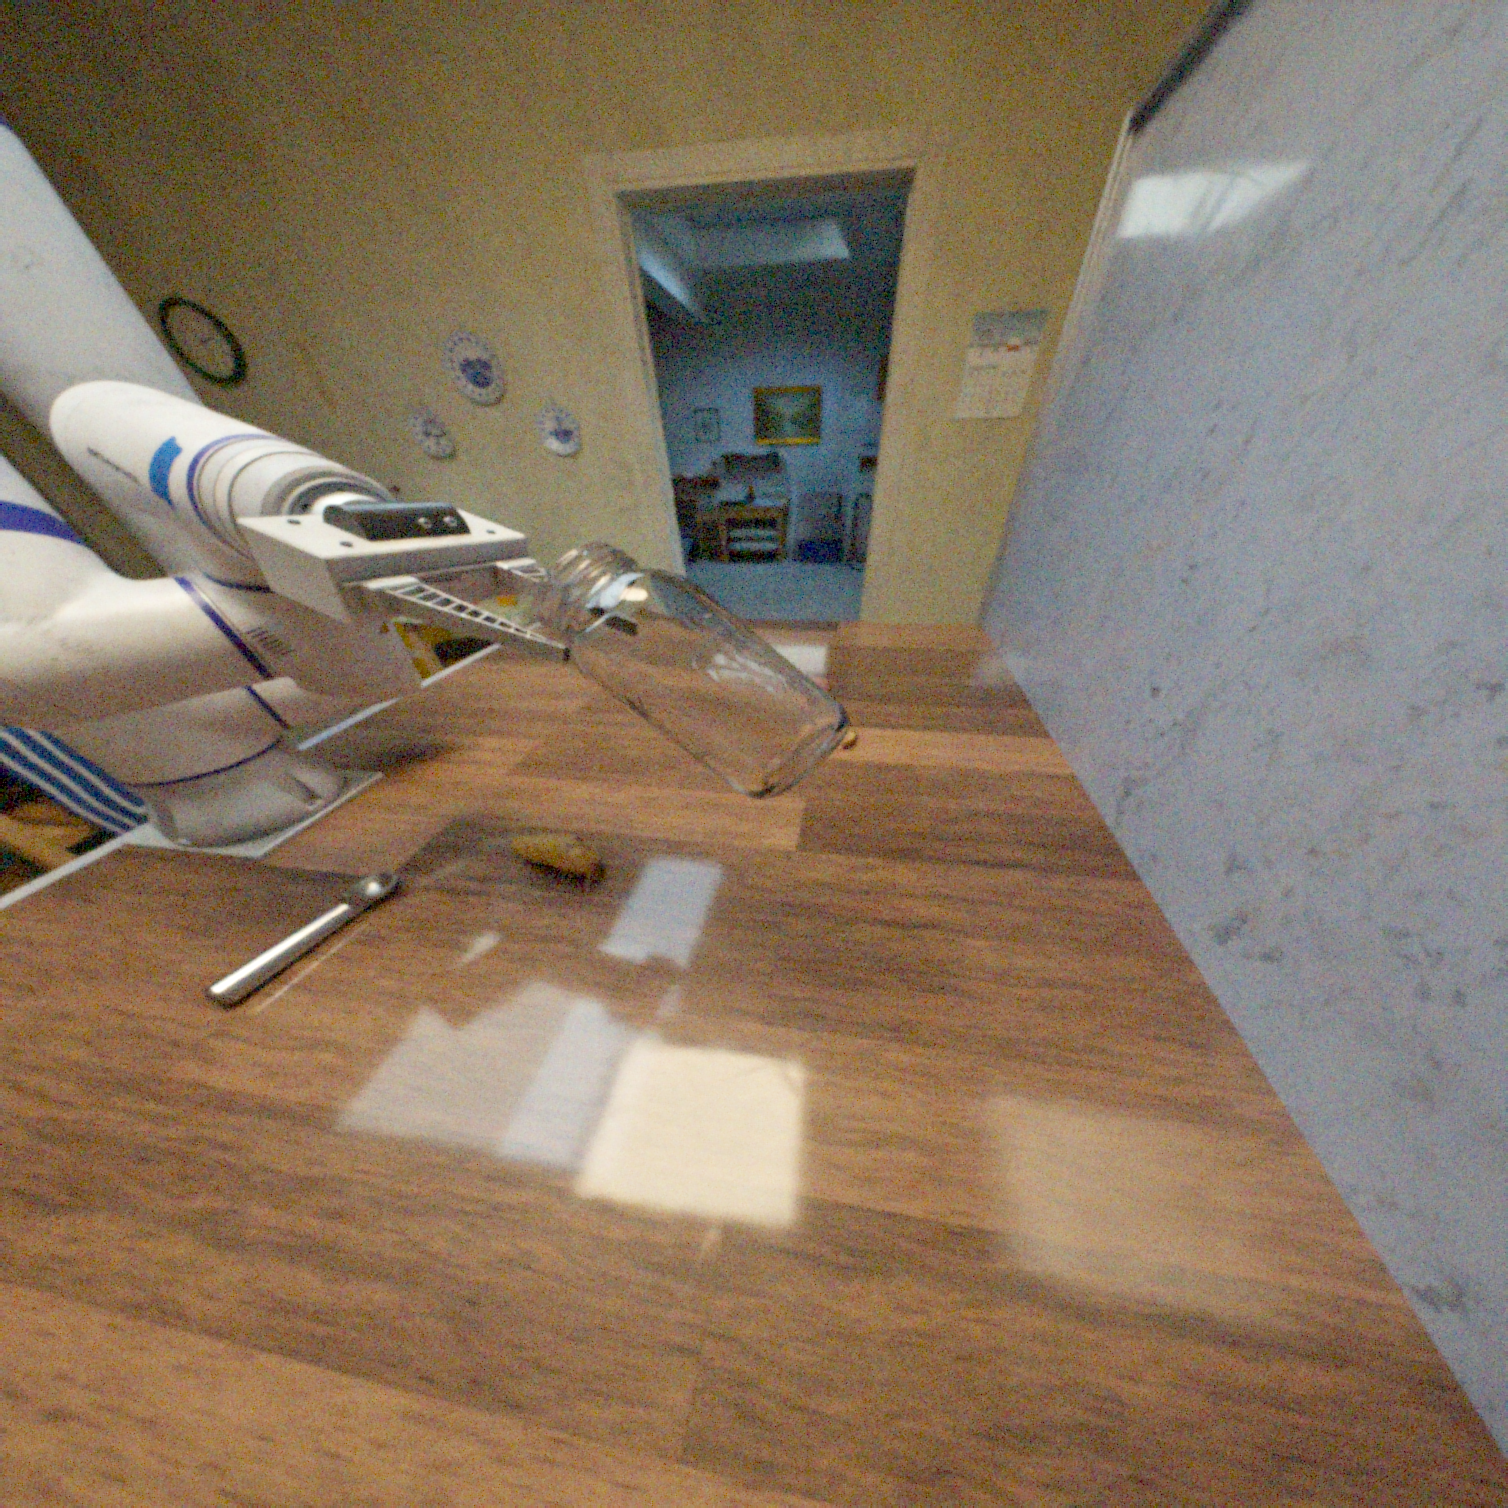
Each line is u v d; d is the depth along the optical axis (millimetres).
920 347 1701
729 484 5772
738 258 3908
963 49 1280
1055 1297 284
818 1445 243
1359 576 351
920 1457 240
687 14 1290
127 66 1460
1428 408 318
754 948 488
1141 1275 291
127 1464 242
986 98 1329
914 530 2122
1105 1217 313
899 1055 399
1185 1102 367
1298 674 390
